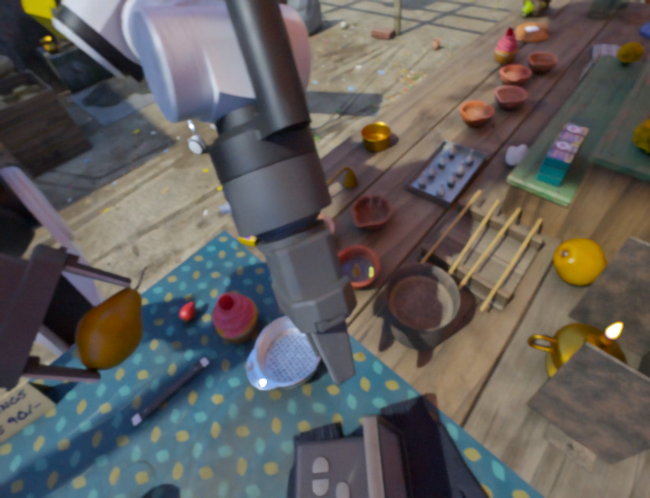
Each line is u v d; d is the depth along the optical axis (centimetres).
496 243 54.6
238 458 39.3
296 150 24.3
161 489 38.0
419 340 42.5
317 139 233.1
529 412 39.6
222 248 60.5
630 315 40.0
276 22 20.3
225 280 55.9
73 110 297.8
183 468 39.1
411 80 276.4
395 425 39.2
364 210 61.5
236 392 44.1
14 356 27.7
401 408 40.3
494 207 56.0
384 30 331.4
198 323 51.2
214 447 40.2
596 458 36.2
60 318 61.2
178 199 205.7
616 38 99.5
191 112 23.0
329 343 27.9
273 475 37.9
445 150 72.3
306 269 25.5
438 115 81.8
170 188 213.4
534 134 73.5
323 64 311.2
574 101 66.2
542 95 83.3
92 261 179.4
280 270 25.5
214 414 42.6
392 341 46.6
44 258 29.7
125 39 36.8
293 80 21.2
